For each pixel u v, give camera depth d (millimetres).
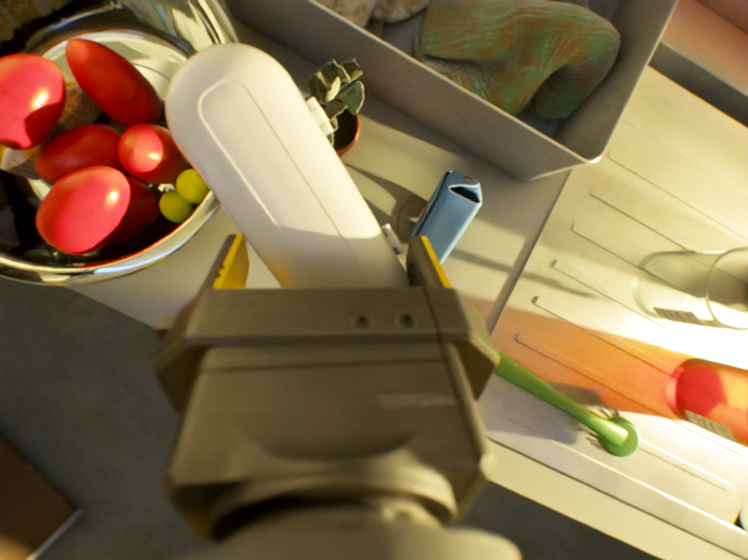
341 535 58
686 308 422
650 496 427
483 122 318
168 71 359
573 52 332
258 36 367
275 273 175
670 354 423
